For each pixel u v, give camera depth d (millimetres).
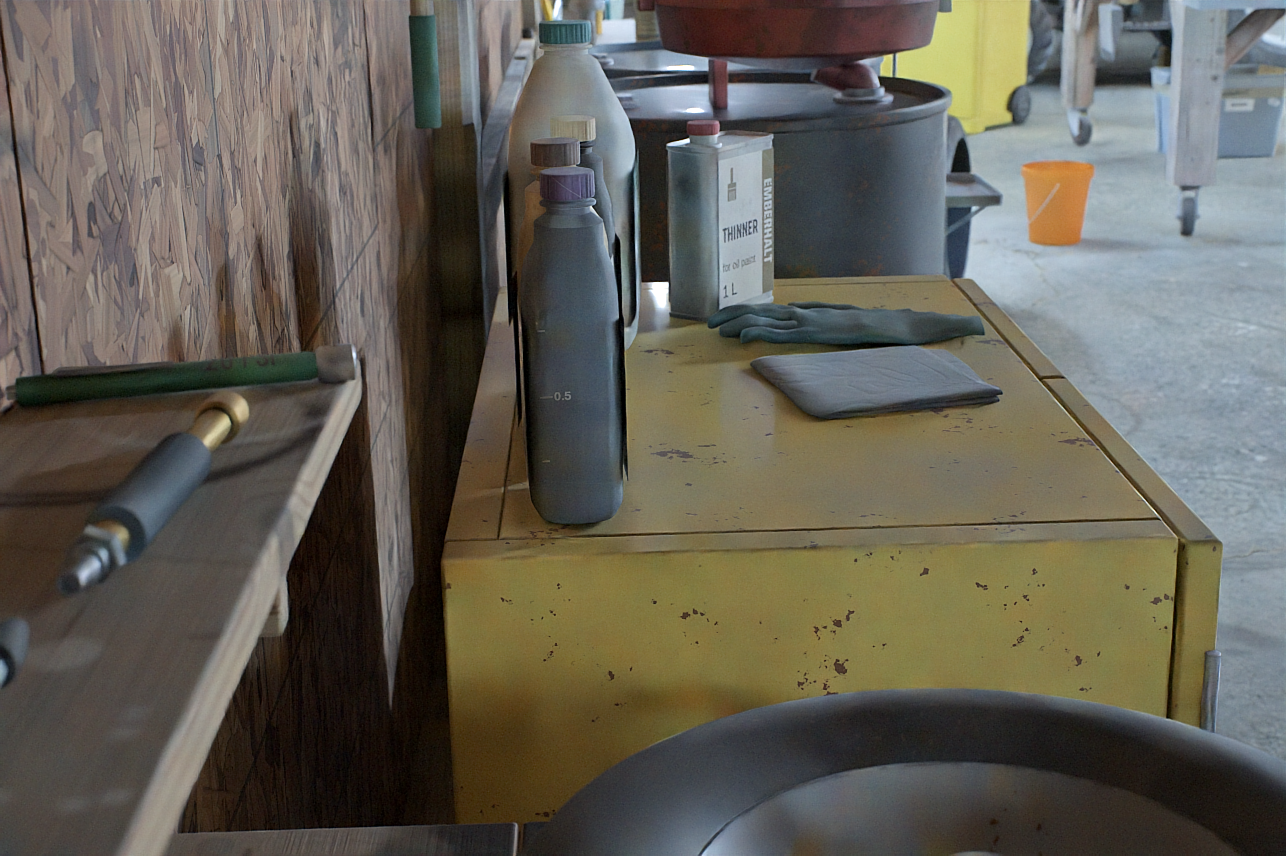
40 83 798
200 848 854
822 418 1425
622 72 2933
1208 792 704
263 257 1315
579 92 1541
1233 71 8765
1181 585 1176
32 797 422
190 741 460
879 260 2420
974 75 9335
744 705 1189
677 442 1378
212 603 533
